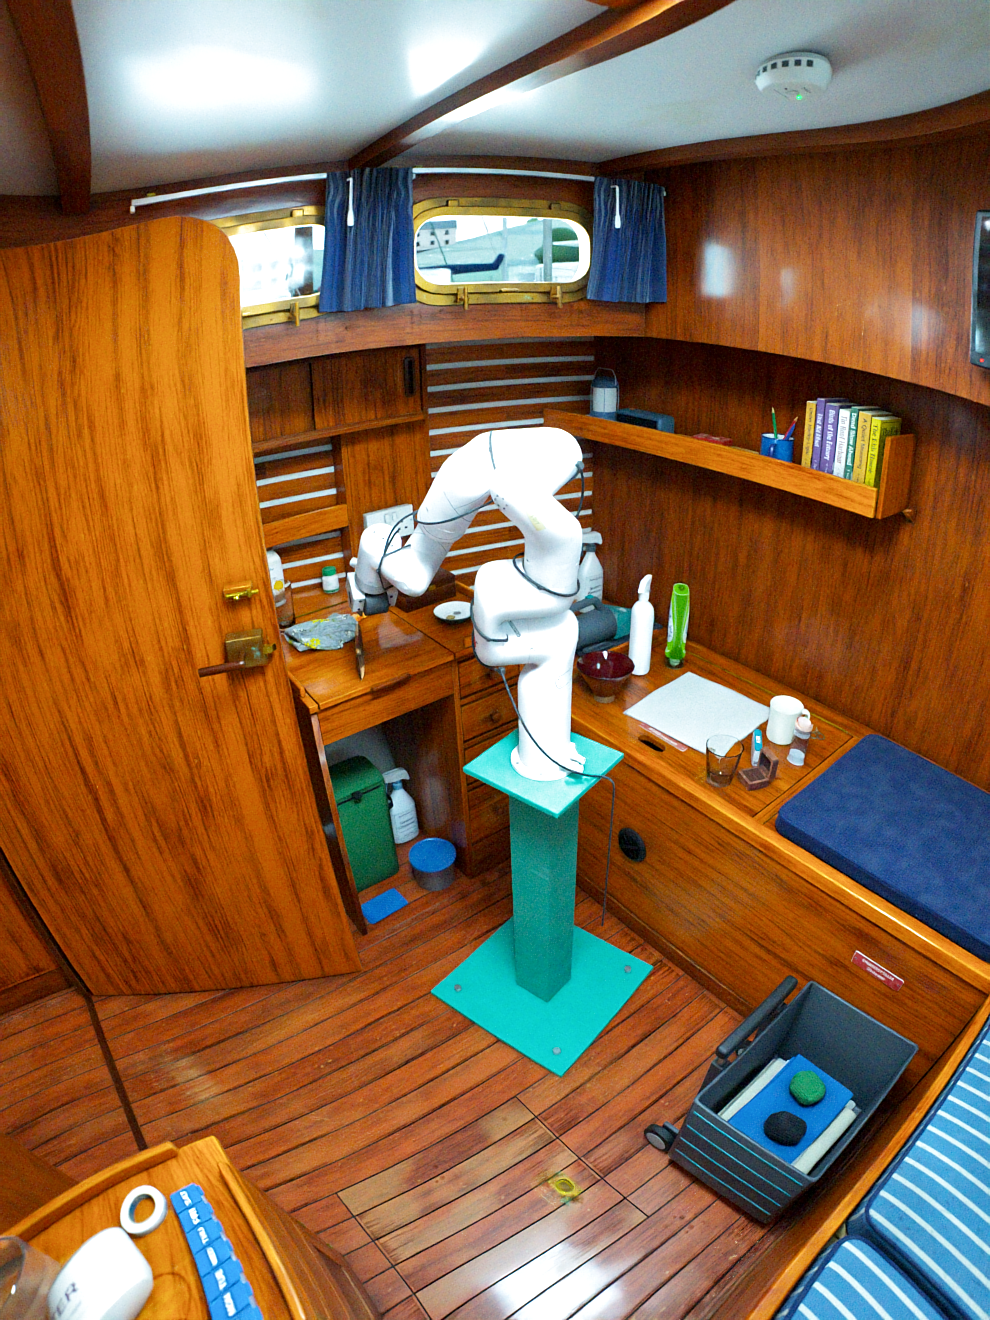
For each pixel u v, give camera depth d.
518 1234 1.084
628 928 1.860
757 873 1.407
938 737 1.552
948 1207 0.624
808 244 1.086
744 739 1.685
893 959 1.160
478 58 0.635
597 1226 1.098
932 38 0.560
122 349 0.883
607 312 1.441
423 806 2.118
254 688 1.254
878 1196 0.658
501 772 1.303
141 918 1.432
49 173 0.728
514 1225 1.105
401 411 1.737
